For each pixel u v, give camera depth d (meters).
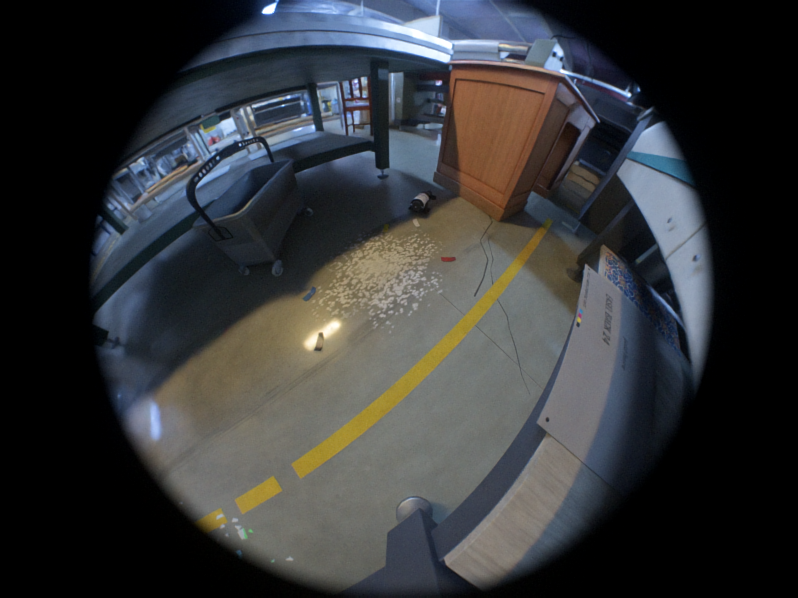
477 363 0.519
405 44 0.464
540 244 0.863
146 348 0.432
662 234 0.123
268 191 0.538
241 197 0.615
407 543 0.162
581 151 2.005
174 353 0.452
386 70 0.627
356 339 0.556
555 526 0.115
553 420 0.217
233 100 0.749
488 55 1.015
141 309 0.536
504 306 0.636
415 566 0.111
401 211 0.957
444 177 1.105
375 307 0.622
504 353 0.538
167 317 0.535
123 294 0.575
